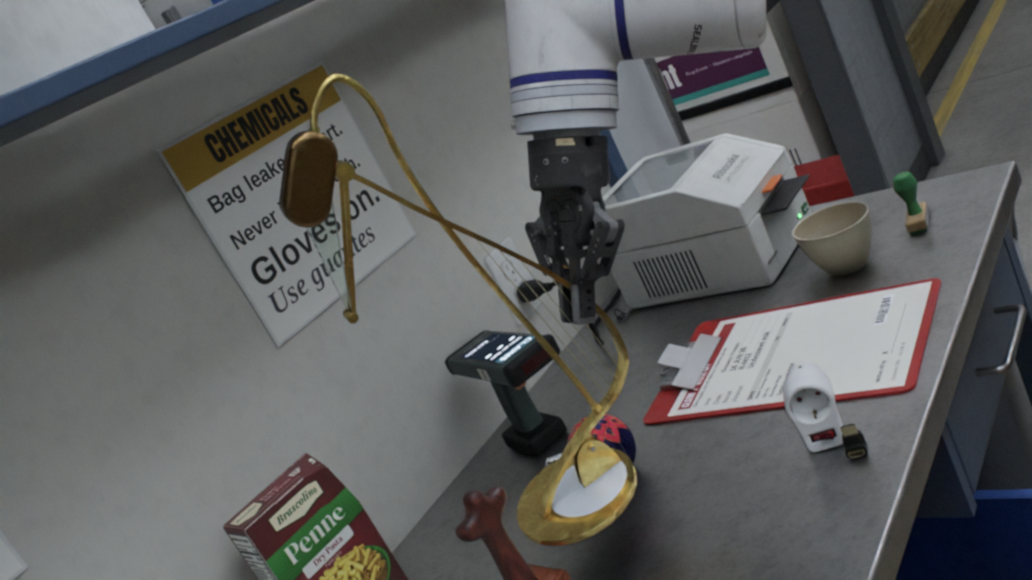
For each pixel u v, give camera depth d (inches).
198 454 39.29
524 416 48.21
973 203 50.57
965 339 41.43
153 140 40.02
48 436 35.02
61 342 35.90
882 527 32.50
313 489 39.19
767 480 37.65
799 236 51.07
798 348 45.27
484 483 47.85
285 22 46.19
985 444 44.95
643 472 42.18
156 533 37.46
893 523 32.61
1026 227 120.20
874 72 138.02
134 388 37.72
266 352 42.48
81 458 35.77
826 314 46.93
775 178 54.17
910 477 34.34
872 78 137.00
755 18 32.53
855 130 131.36
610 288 62.70
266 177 43.76
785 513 35.42
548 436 47.96
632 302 58.25
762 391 43.35
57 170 36.82
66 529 34.97
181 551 38.10
